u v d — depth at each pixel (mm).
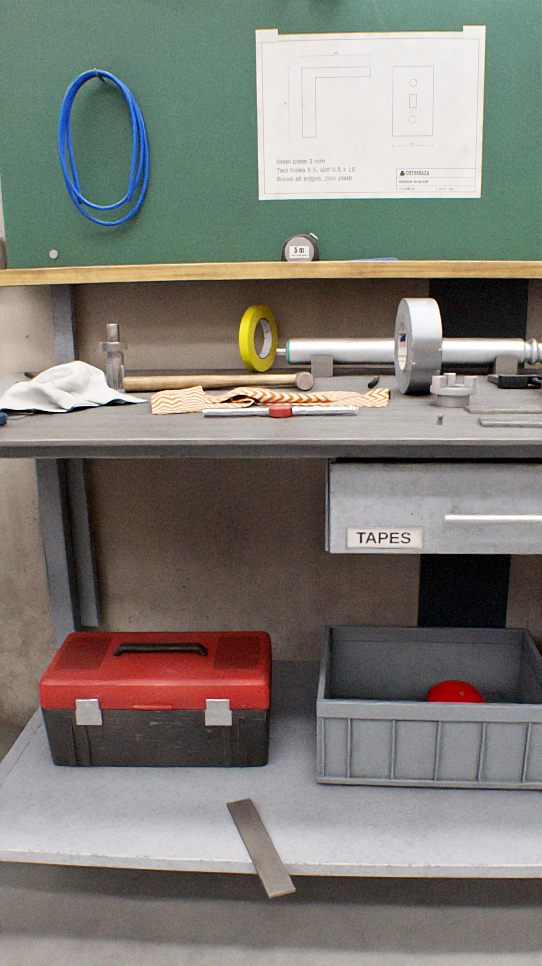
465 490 933
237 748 1330
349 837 1165
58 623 1696
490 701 1473
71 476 1645
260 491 1670
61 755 1339
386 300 1541
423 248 1455
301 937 1244
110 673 1317
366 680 1539
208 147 1424
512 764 1250
